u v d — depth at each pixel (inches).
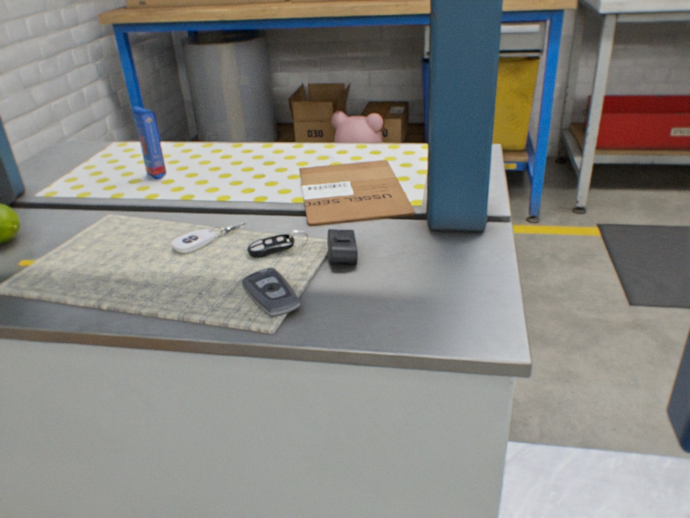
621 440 58.51
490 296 25.33
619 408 62.19
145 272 28.35
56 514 33.39
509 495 50.06
